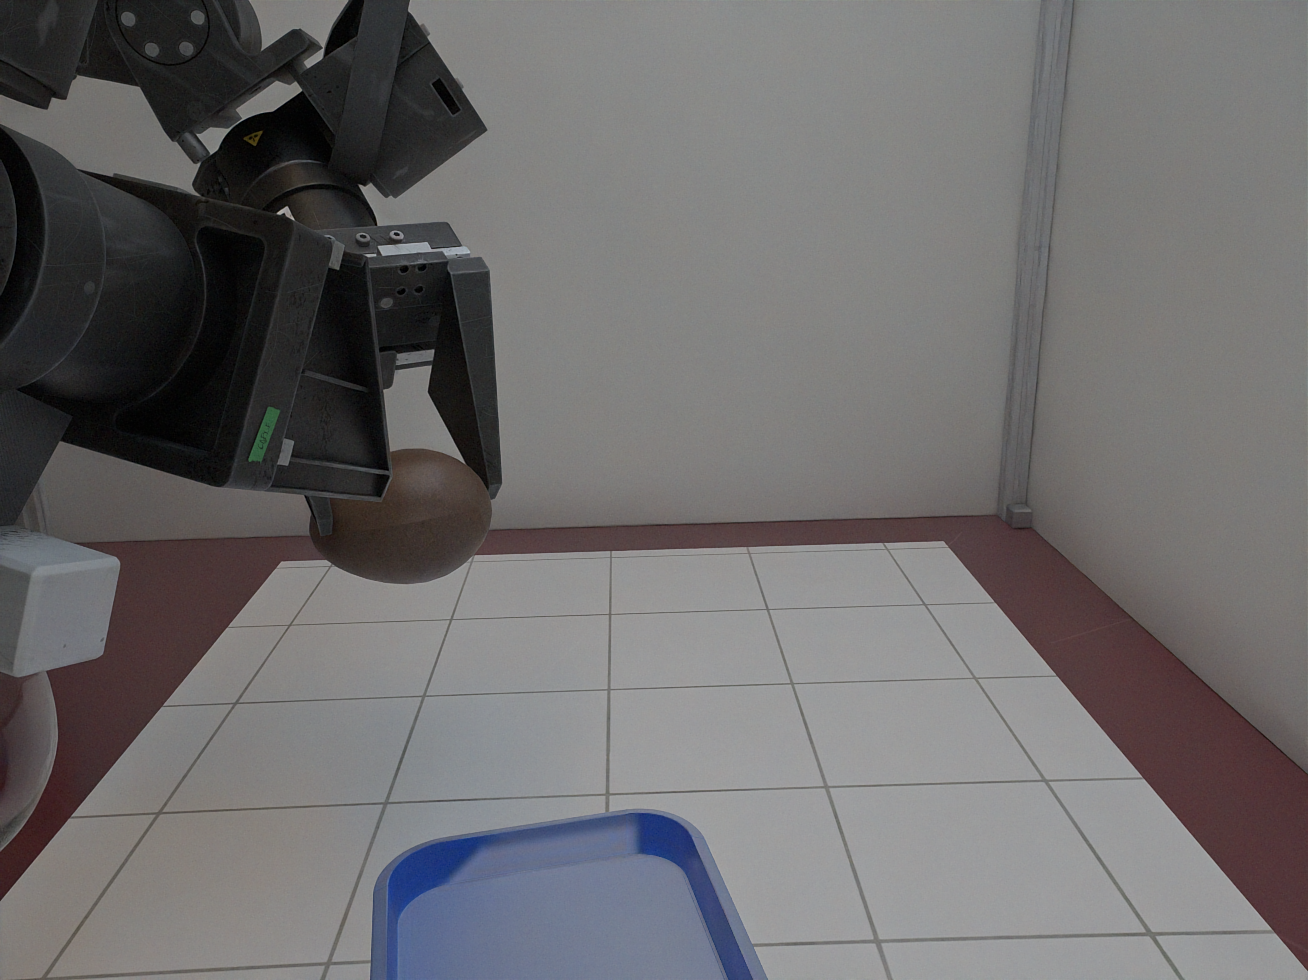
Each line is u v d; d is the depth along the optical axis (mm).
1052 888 519
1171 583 753
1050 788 598
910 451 1020
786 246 959
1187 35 717
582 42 905
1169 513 753
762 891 520
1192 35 711
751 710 686
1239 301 663
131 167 924
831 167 940
